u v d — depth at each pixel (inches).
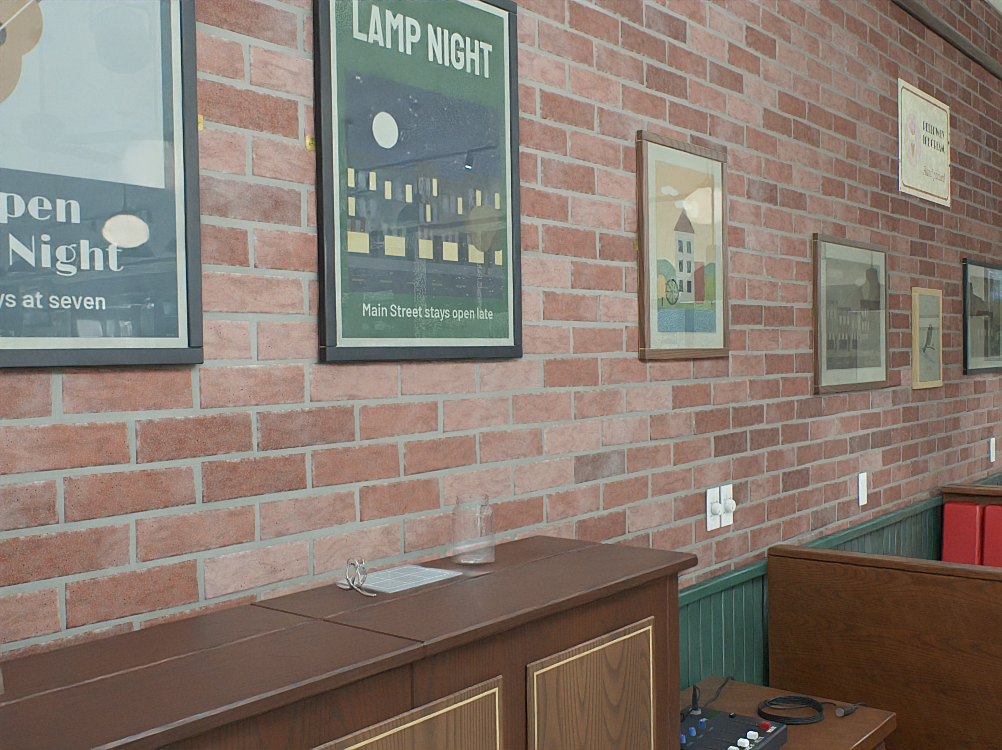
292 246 70.15
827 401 141.03
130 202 60.24
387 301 76.21
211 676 50.45
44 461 56.96
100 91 58.78
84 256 58.07
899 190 162.70
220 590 65.78
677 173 108.64
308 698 50.91
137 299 60.60
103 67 58.92
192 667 51.98
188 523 63.98
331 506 72.99
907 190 165.52
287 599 66.28
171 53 62.29
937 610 111.28
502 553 80.42
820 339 137.11
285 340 69.78
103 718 44.77
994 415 206.13
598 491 98.52
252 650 54.83
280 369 69.44
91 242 58.39
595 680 69.69
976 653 108.93
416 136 78.52
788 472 131.53
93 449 59.18
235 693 47.83
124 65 59.92
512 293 87.48
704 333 113.21
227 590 66.18
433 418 81.00
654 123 106.38
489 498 86.30
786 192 130.94
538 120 91.39
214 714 45.55
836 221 143.67
